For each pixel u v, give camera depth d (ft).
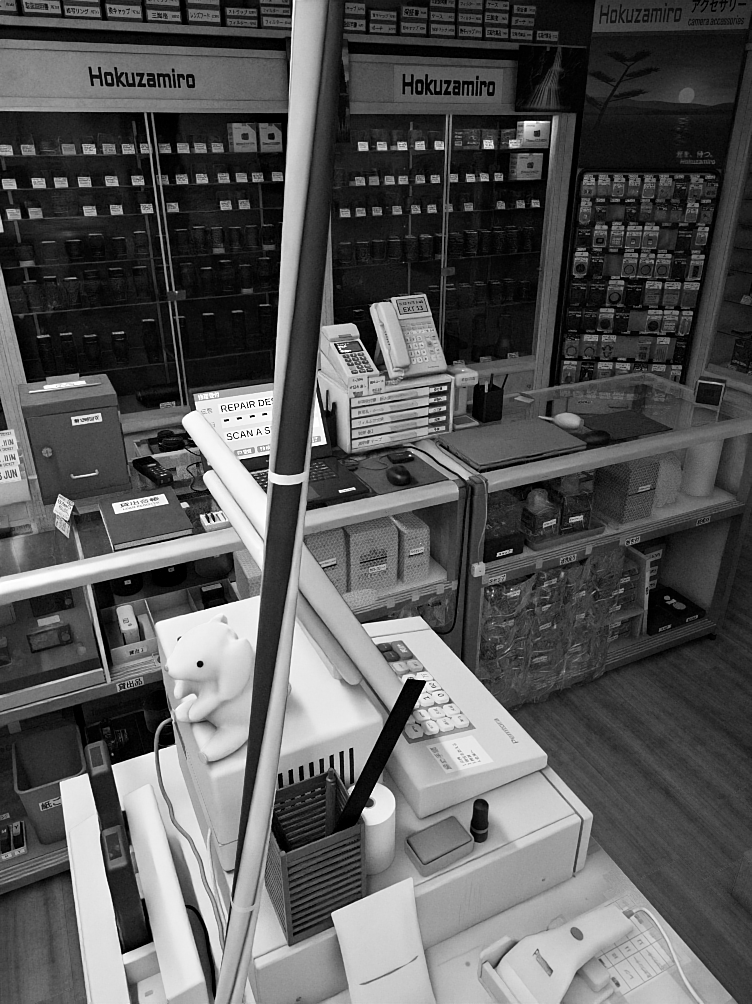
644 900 3.017
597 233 13.673
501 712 3.347
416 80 11.771
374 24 11.165
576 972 2.721
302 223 1.067
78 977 5.705
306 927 2.532
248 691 2.538
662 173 13.427
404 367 7.190
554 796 3.040
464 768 2.974
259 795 1.536
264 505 2.283
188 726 2.789
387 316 7.163
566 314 14.784
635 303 14.070
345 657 2.630
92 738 6.942
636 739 7.920
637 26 12.506
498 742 3.154
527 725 8.110
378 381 7.000
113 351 11.731
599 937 2.693
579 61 12.738
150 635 6.319
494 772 3.015
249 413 6.717
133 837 2.973
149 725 6.949
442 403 7.621
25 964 5.795
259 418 6.751
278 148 11.499
